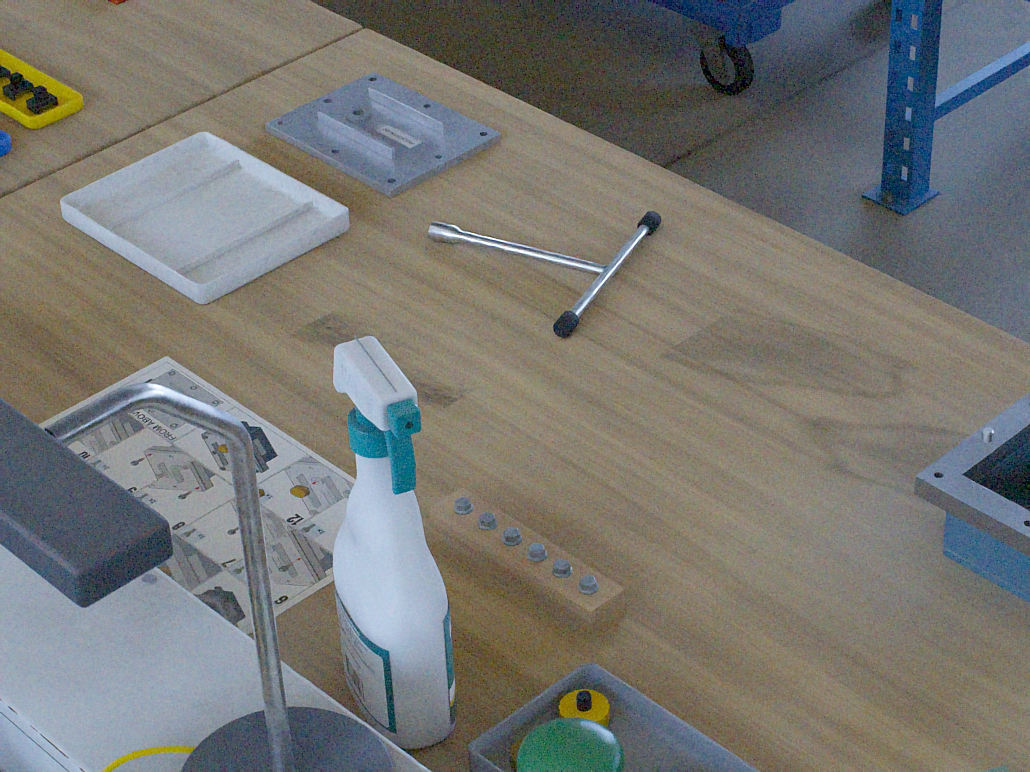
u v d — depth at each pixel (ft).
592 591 5.042
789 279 6.156
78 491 3.264
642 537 5.323
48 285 6.243
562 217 6.436
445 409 5.739
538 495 5.458
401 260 6.286
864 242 11.119
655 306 6.072
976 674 4.923
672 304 6.078
